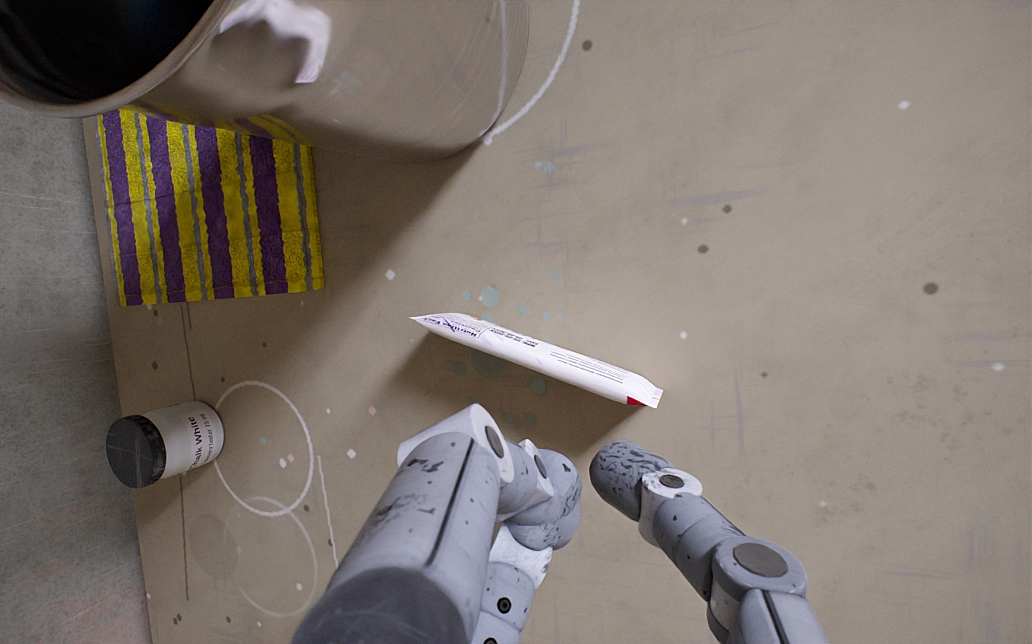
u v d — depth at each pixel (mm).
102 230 460
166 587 477
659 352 289
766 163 260
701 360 281
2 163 427
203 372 430
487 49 246
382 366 361
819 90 249
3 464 420
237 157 386
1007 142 225
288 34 154
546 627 333
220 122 188
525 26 282
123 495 504
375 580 53
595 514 313
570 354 282
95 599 477
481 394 334
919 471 249
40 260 449
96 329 487
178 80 151
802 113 252
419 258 341
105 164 443
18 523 427
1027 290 227
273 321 395
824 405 261
